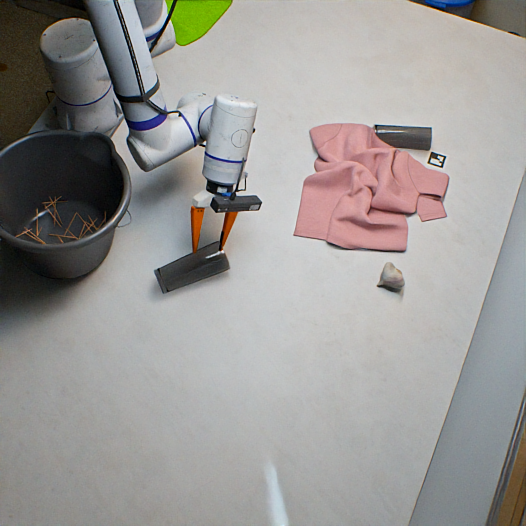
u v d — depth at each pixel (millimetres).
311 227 1835
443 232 1837
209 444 1577
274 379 1649
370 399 1628
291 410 1615
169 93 2049
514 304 1297
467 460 1154
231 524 1496
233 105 1553
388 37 2162
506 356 1179
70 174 1775
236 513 1507
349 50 2134
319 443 1580
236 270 1781
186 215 1855
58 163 1743
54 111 1936
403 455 1568
